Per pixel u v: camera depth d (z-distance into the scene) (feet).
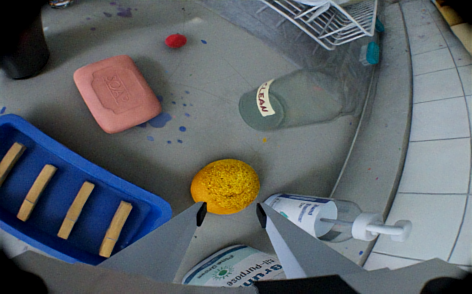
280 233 0.264
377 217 0.607
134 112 0.641
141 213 0.690
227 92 0.911
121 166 0.687
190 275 0.706
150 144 0.744
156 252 0.184
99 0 0.620
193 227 0.328
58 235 0.494
